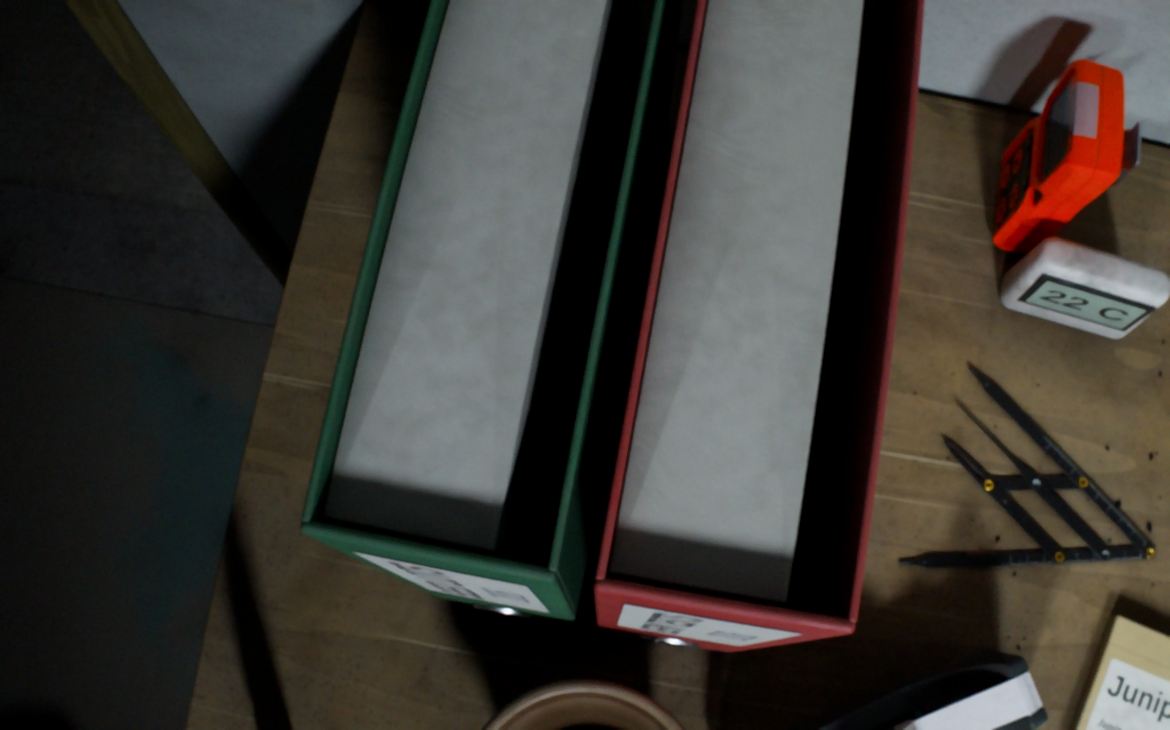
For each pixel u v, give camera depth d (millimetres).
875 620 617
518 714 515
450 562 309
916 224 675
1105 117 552
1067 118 567
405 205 345
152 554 1531
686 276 340
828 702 606
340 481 324
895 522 631
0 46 1737
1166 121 673
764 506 323
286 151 989
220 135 977
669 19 423
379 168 683
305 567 623
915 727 558
